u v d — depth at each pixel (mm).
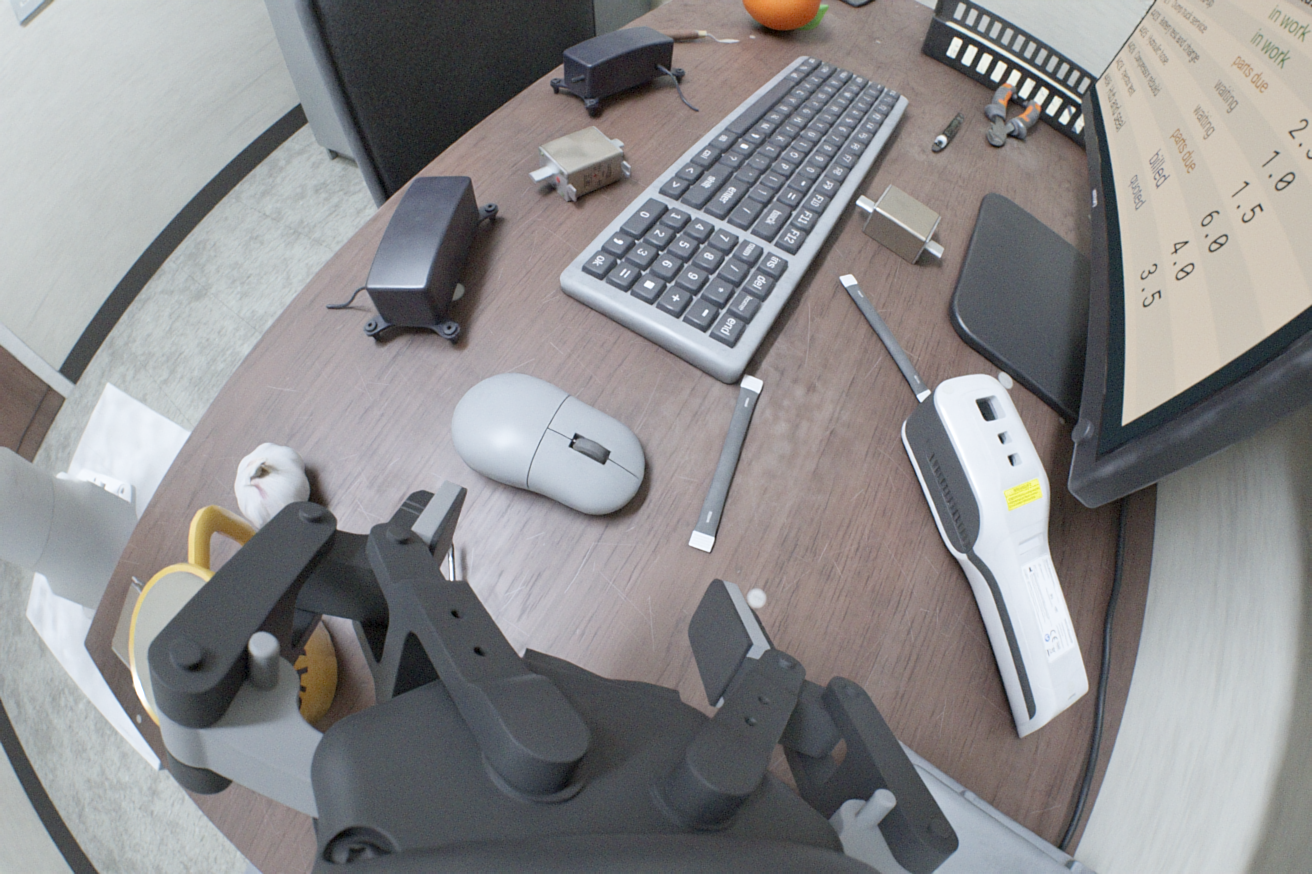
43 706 620
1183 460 145
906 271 392
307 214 1303
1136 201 230
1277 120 94
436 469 297
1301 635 136
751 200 373
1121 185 257
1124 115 278
